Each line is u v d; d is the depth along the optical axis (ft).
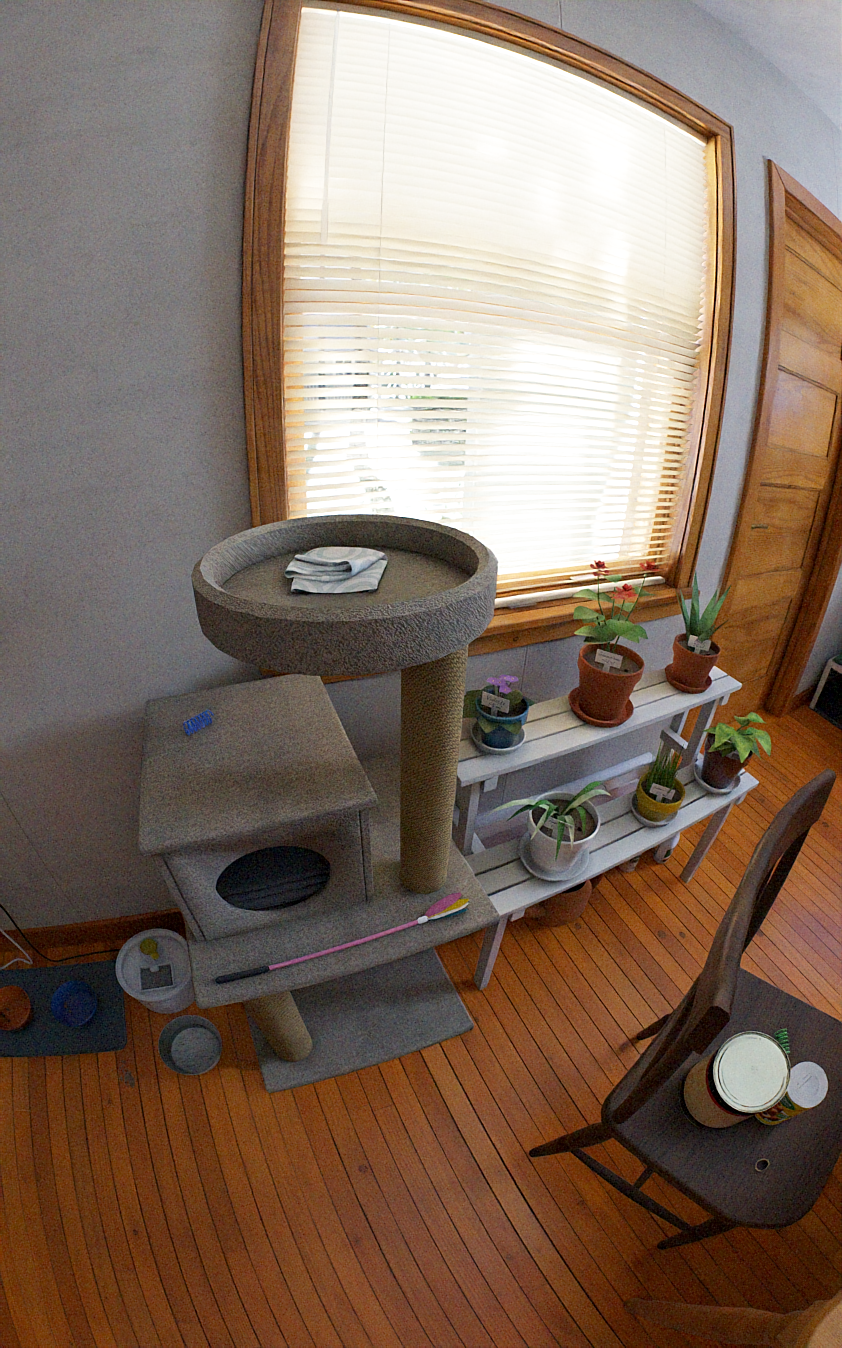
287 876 2.544
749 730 3.560
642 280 2.921
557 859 3.024
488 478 3.239
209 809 2.018
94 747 2.852
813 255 3.478
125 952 3.250
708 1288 1.080
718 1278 1.129
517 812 3.021
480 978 3.487
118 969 3.097
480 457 3.140
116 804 3.097
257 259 1.972
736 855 4.647
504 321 2.750
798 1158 1.154
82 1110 2.205
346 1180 2.148
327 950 2.245
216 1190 1.937
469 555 2.037
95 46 0.968
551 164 2.257
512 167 2.241
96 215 1.565
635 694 3.816
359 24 1.438
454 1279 1.493
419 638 1.507
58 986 3.078
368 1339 1.050
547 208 2.420
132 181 1.544
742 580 5.207
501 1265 1.571
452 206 2.262
